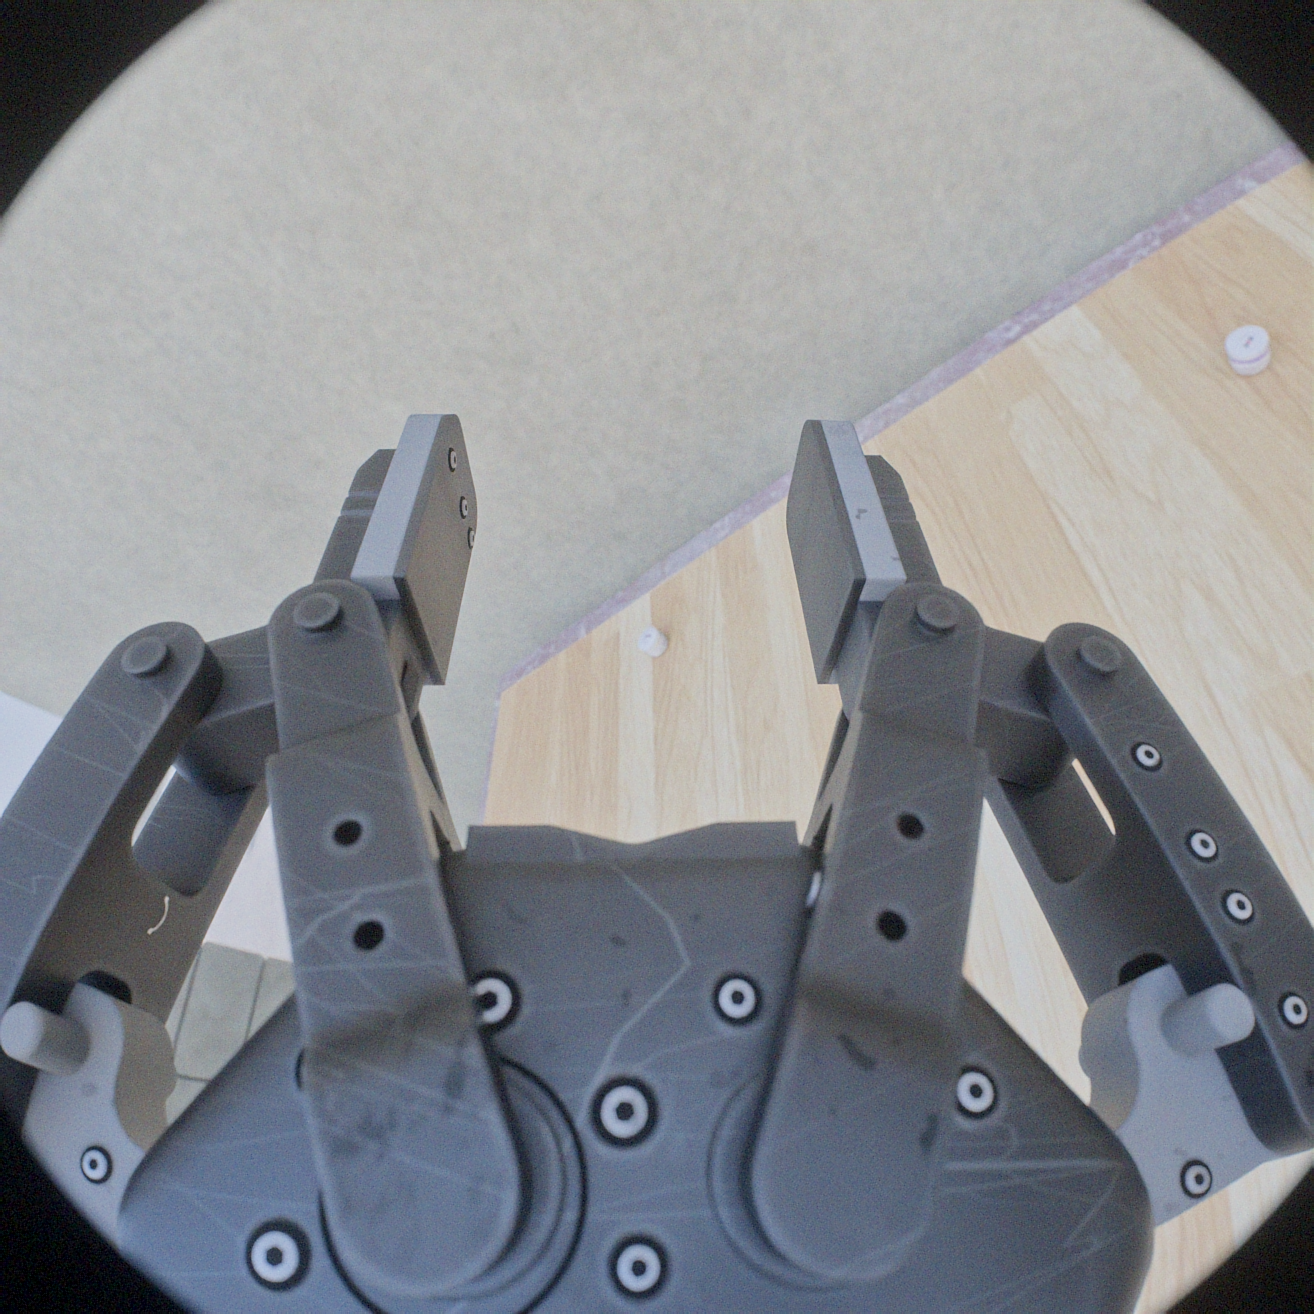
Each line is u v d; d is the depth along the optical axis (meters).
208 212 0.666
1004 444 0.635
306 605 0.075
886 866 0.056
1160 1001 0.062
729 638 0.785
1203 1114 0.055
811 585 0.106
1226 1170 0.052
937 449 0.692
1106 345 0.598
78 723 0.066
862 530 0.091
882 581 0.086
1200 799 0.067
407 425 0.101
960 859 0.057
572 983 0.055
